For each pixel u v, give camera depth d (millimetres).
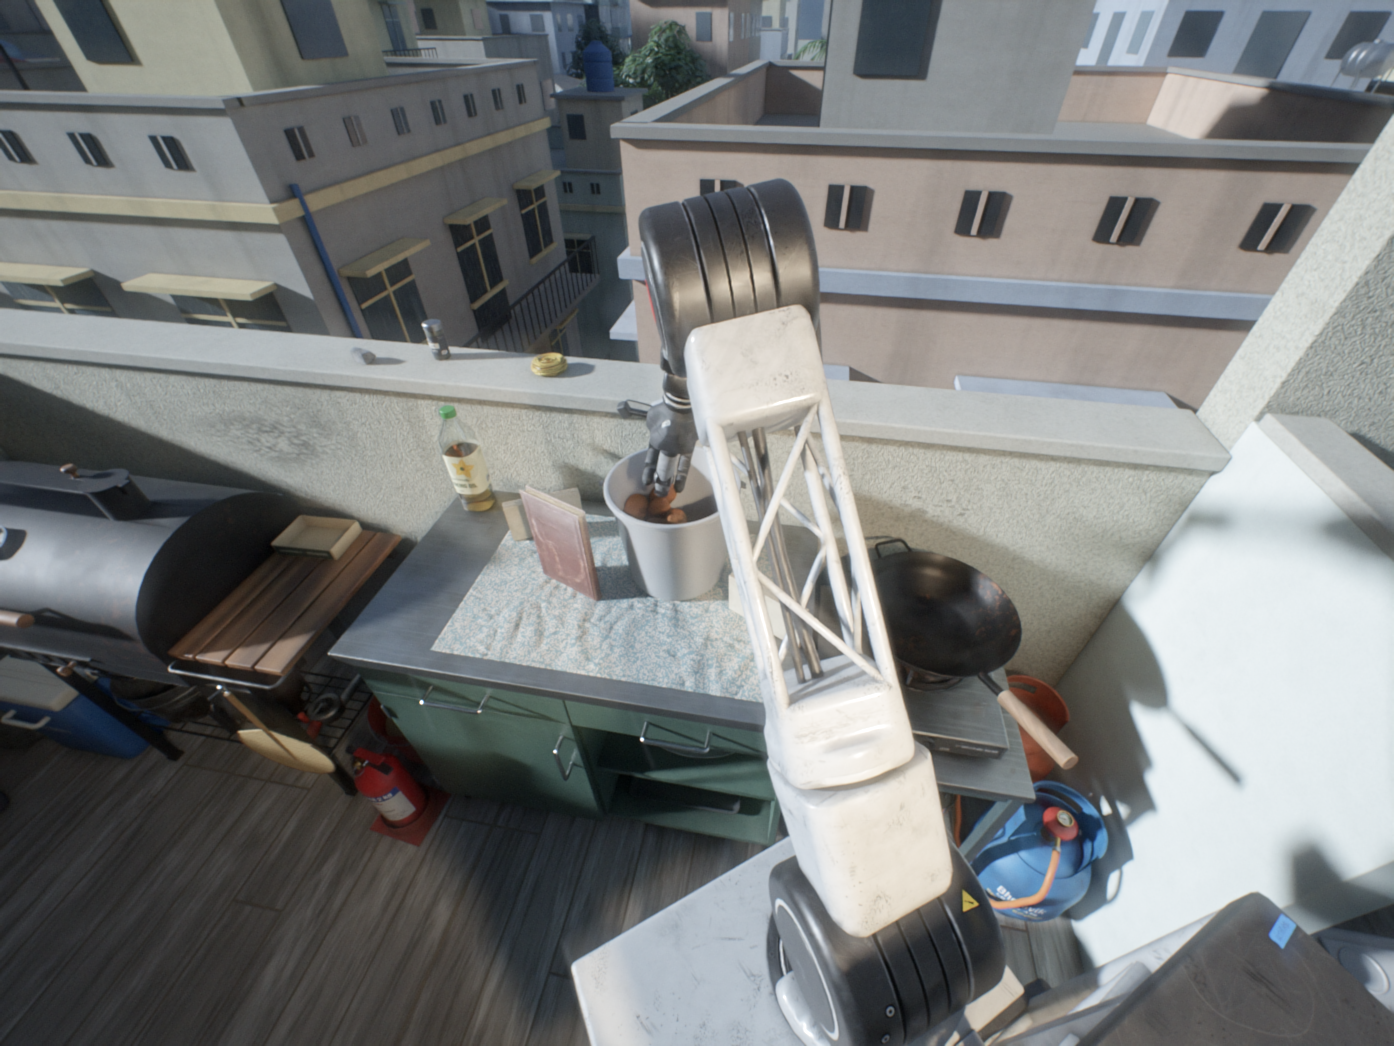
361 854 1590
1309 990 280
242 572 1264
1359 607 845
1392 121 885
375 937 1447
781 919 440
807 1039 442
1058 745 894
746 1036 470
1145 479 1208
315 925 1465
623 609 1212
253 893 1518
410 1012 1339
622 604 1222
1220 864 1037
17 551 1106
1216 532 1143
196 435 1634
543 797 1496
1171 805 1176
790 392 368
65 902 1501
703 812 1545
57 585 1082
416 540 1779
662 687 1073
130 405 1599
